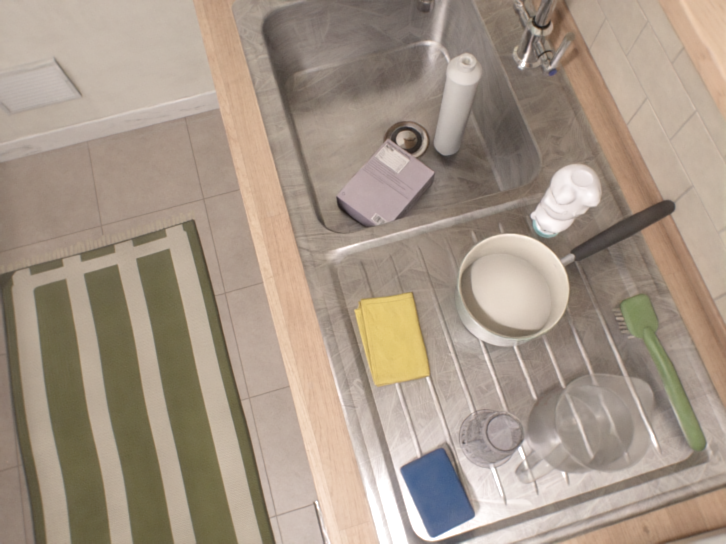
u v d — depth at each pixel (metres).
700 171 0.812
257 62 1.014
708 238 0.834
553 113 0.982
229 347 1.784
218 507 1.638
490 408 0.838
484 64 1.075
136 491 1.651
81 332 1.794
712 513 0.791
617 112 0.961
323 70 1.214
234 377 1.754
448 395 0.844
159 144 2.002
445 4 1.142
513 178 1.076
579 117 0.979
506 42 1.027
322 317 0.872
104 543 1.610
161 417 1.714
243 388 1.745
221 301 1.829
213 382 1.746
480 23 1.049
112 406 1.724
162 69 1.816
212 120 2.031
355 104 1.189
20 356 1.770
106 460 1.678
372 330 0.862
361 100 1.192
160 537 1.615
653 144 0.897
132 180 1.959
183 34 1.712
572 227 0.925
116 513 1.633
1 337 1.793
